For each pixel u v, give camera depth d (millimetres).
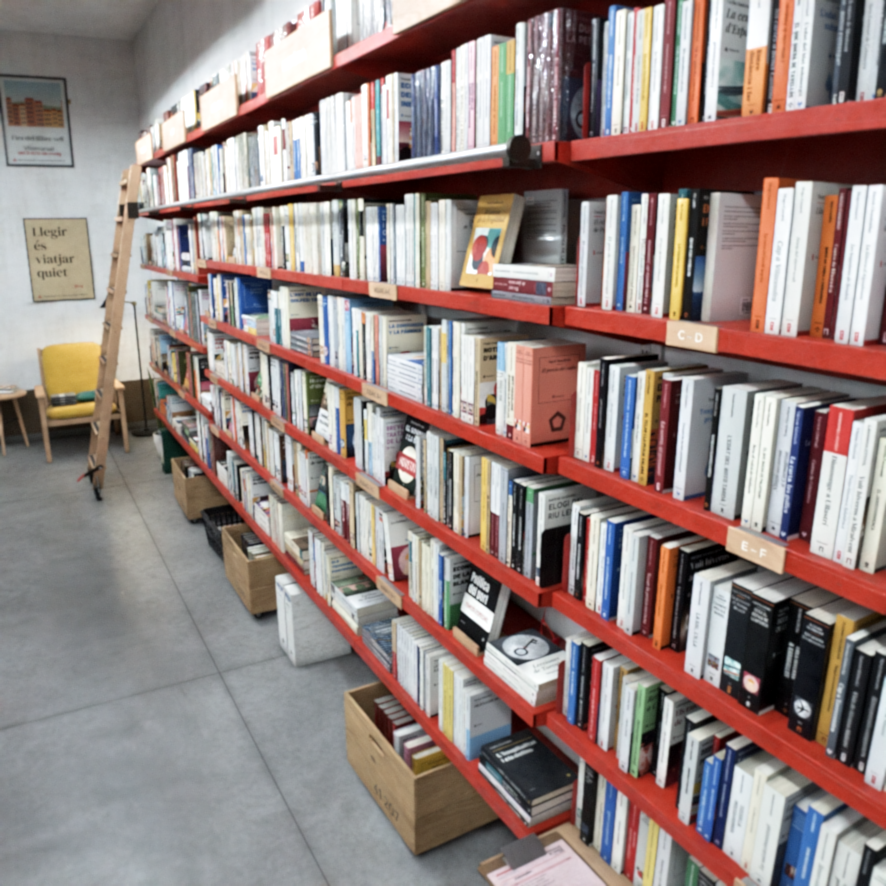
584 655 1580
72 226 6607
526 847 1714
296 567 3215
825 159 1190
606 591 1474
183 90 5037
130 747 2762
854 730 1049
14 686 3123
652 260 1283
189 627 3625
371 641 2556
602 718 1554
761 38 1033
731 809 1266
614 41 1273
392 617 2717
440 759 2340
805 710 1120
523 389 1581
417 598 2179
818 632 1085
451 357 1834
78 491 5521
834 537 1034
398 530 2317
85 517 5016
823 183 1002
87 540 4640
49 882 2158
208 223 3878
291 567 3214
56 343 6776
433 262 1843
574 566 1573
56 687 3123
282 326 2948
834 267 1001
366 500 2430
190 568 4265
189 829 2377
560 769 1878
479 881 2191
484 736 2037
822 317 1036
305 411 2844
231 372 3775
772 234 1050
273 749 2765
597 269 1417
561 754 2057
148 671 3253
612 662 1523
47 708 2981
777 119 999
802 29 970
